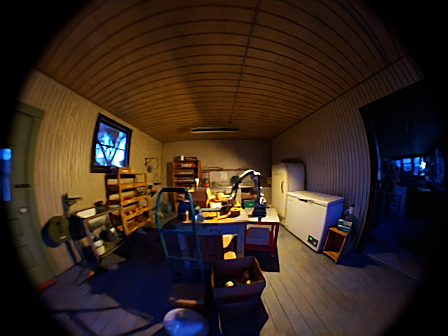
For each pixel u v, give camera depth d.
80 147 0.634
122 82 0.673
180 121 2.256
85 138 0.700
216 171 3.783
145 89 0.989
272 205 2.646
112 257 0.763
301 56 0.548
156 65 0.668
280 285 0.712
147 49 0.422
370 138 0.570
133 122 1.760
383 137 1.139
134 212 1.584
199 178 3.489
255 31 0.397
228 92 1.403
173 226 2.274
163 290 0.623
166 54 0.569
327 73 0.611
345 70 0.418
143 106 1.358
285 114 1.944
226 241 1.445
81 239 0.496
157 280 0.733
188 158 3.467
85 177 0.767
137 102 1.195
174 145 3.650
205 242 1.408
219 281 0.749
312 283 0.582
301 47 0.438
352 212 0.814
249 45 0.569
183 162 3.669
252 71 0.947
